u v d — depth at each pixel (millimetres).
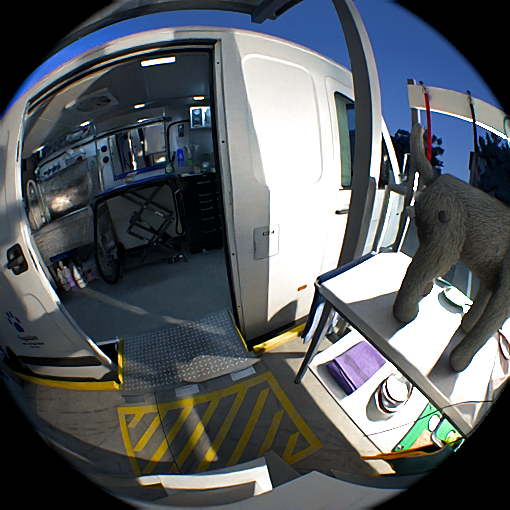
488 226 110
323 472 303
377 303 389
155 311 1358
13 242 239
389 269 509
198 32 367
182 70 773
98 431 330
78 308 1228
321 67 684
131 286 1627
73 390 497
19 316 295
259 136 748
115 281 1586
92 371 700
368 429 348
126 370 826
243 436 568
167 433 520
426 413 264
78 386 523
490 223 105
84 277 1544
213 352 1055
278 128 768
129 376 792
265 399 774
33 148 559
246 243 946
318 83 728
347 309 399
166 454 389
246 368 960
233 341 1138
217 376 903
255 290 1137
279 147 808
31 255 352
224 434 573
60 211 1379
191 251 2172
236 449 493
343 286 462
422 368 197
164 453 392
